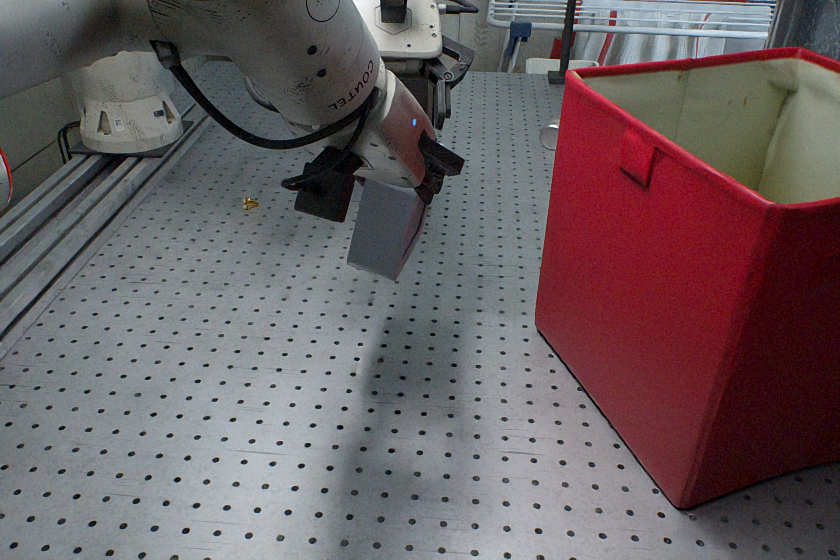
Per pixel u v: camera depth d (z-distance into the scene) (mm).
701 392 542
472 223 1017
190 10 369
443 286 881
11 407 693
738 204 469
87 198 972
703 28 1819
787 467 626
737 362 511
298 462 641
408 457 648
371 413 694
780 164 775
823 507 608
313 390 720
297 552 563
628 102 692
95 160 1076
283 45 391
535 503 607
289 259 928
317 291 867
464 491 616
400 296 861
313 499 607
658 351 582
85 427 672
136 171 1046
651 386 602
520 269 917
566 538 578
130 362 751
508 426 682
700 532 585
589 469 639
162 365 748
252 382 729
